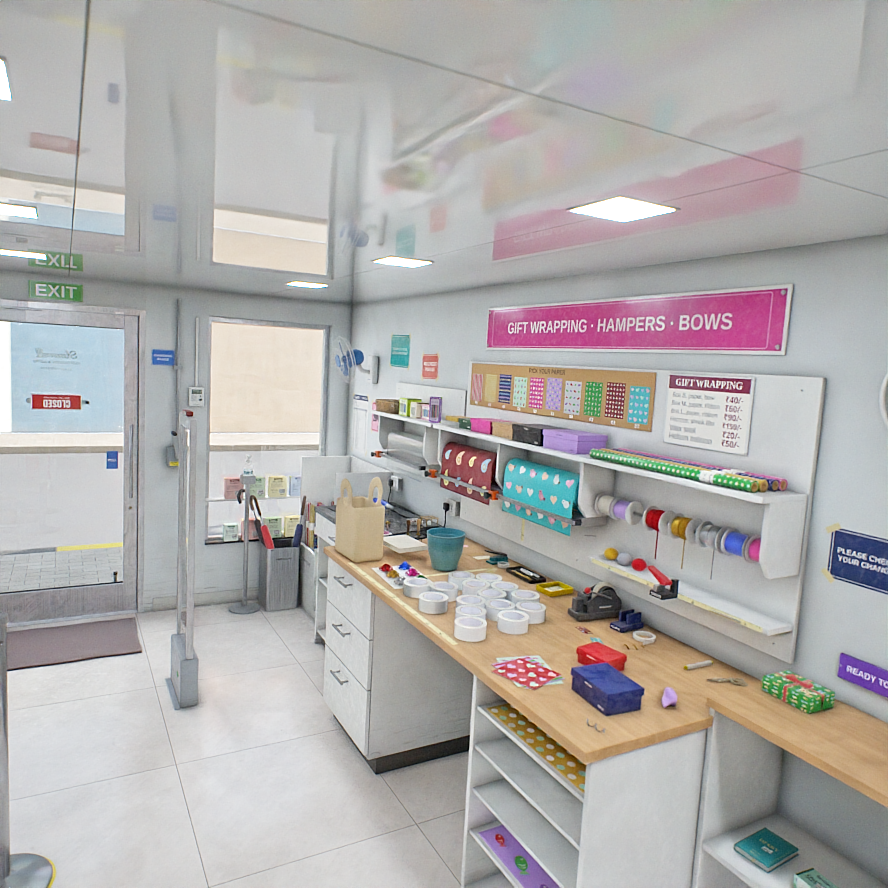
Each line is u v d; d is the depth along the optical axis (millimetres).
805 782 2061
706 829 1981
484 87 1028
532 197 1672
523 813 2173
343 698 3268
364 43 906
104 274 4081
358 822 2763
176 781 2959
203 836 2634
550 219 1905
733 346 2266
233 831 2671
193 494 3455
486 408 3573
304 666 4123
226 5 827
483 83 1013
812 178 1390
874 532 1882
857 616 1924
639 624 2567
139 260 3324
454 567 3169
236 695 3729
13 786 2865
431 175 1526
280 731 3398
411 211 1903
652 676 2173
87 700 3589
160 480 4777
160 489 4784
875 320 1878
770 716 1852
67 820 2680
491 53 915
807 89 971
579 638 2448
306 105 1142
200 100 1147
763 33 822
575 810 1964
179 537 3786
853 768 1622
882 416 1812
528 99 1064
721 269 2316
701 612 2371
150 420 4698
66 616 4625
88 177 1722
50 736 3243
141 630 4513
